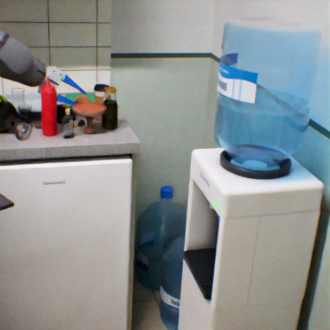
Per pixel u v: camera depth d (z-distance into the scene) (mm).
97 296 2117
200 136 2650
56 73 1920
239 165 1629
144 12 2336
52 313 2095
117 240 2035
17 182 1839
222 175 1557
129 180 1945
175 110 2560
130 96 2474
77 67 2350
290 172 1602
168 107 2545
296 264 1641
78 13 2260
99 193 1936
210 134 2561
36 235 1939
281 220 1557
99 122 2062
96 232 1998
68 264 2023
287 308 1707
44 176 1855
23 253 1955
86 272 2058
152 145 2603
